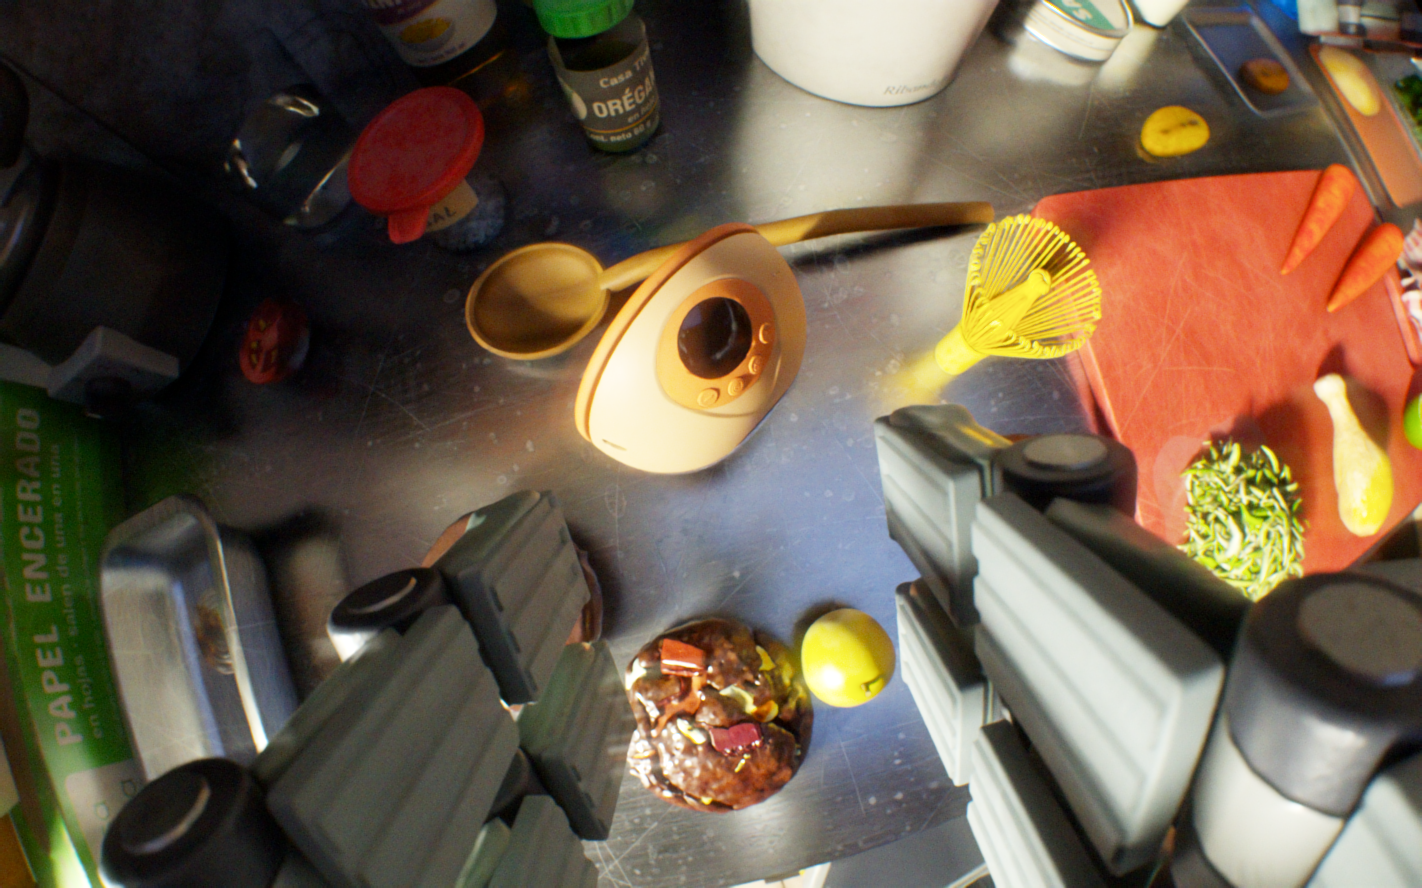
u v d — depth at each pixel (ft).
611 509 0.968
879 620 0.905
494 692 0.180
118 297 0.807
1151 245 0.894
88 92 0.743
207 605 0.910
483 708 0.170
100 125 0.848
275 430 1.056
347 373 1.052
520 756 0.220
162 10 0.700
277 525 1.028
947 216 0.929
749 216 1.014
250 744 0.971
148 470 1.090
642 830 0.891
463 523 0.861
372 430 1.030
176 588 1.015
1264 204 0.875
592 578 0.842
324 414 1.047
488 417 1.010
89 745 0.745
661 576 0.947
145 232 0.832
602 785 0.249
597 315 0.952
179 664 0.967
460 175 0.814
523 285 1.012
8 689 0.634
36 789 0.601
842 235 0.994
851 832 0.859
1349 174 0.755
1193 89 0.971
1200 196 0.894
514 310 1.006
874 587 0.913
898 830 0.851
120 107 0.847
